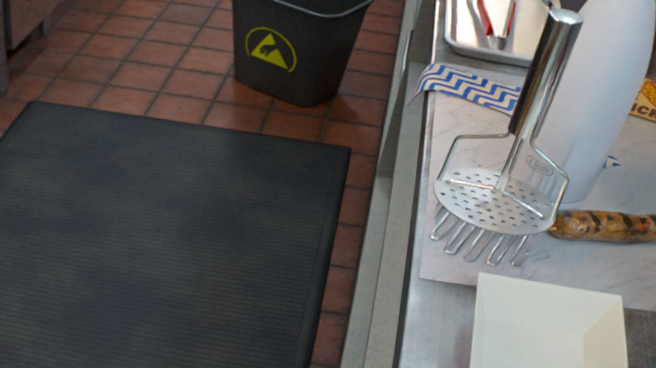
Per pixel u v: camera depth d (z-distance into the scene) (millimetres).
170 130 2232
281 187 2093
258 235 1937
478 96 916
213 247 1883
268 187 2086
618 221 721
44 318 1635
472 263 693
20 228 1842
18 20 2204
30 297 1675
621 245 737
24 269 1739
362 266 1730
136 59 2534
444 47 1011
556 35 561
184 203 1995
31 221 1867
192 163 2126
